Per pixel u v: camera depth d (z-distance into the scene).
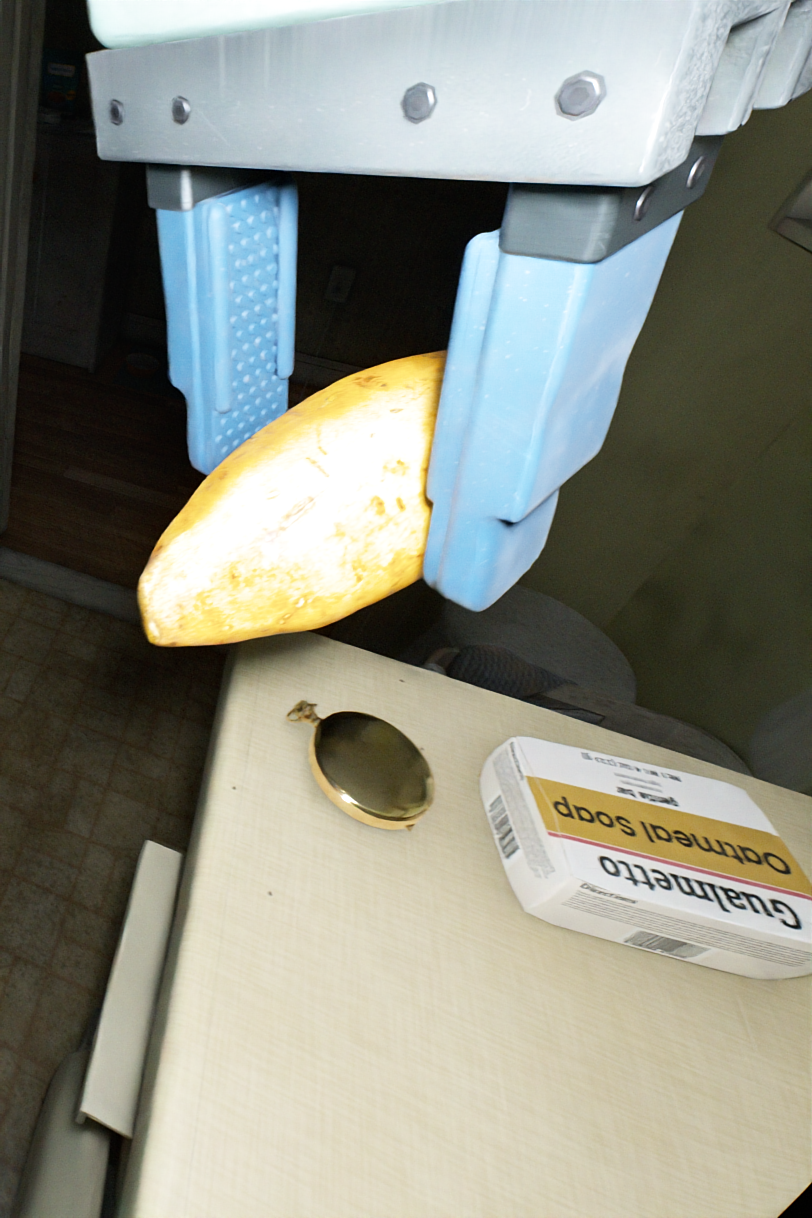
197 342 0.157
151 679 1.431
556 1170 0.202
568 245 0.087
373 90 0.091
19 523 1.792
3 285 1.251
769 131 0.754
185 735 1.330
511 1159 0.203
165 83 0.119
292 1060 0.216
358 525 0.134
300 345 2.488
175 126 0.121
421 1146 0.204
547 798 0.260
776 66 0.087
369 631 1.298
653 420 0.943
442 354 0.155
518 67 0.077
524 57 0.076
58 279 2.316
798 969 0.238
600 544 1.062
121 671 1.441
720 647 0.892
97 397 2.348
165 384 2.457
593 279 0.090
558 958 0.247
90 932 1.042
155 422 2.250
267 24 0.101
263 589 0.139
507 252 0.094
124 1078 0.321
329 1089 0.212
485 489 0.113
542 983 0.240
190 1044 0.217
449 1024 0.228
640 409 0.942
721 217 0.806
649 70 0.069
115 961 0.360
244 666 0.340
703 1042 0.231
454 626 1.000
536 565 1.118
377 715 0.323
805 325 0.832
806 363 0.852
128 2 0.117
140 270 2.554
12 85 1.056
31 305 2.398
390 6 0.087
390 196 2.131
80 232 2.199
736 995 0.243
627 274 0.096
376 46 0.088
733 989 0.244
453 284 2.200
